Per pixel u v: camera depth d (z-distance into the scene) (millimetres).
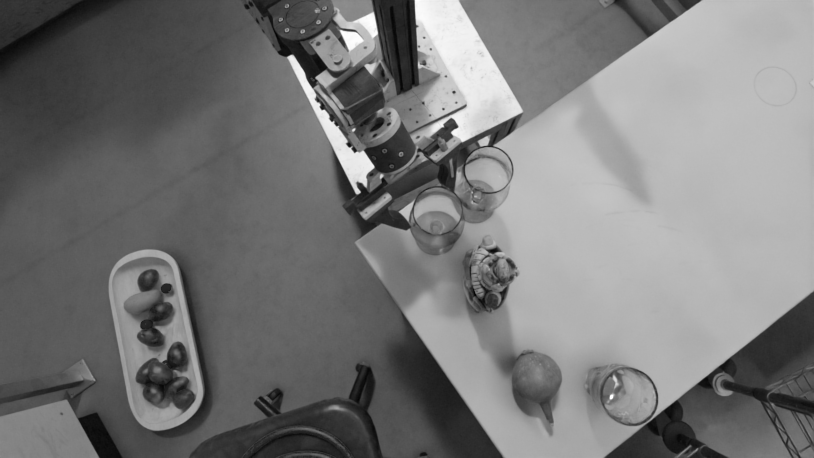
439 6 1063
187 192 1482
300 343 1401
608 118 733
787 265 692
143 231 1462
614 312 682
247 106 1530
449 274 694
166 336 1394
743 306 683
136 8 1592
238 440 913
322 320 1412
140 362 1367
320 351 1397
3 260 1450
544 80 1537
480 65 1038
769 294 685
